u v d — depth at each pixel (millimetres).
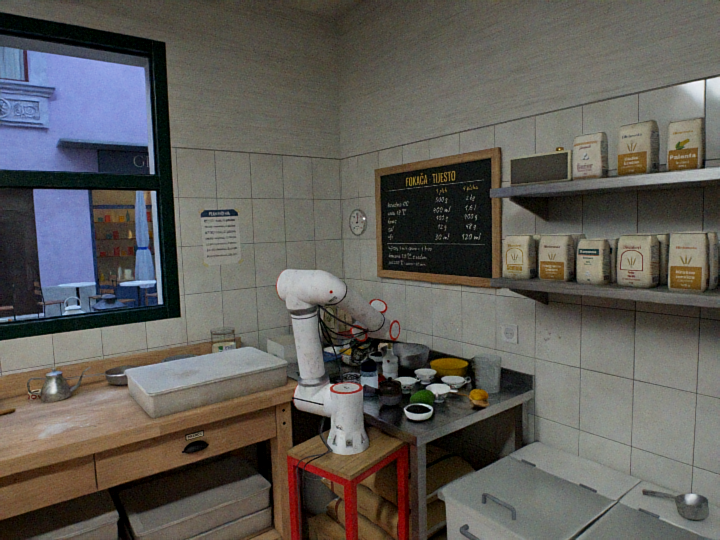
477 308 2262
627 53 1640
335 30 2976
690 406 1567
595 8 1713
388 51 2616
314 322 1680
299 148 2867
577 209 1833
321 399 1683
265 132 2728
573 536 1423
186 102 2452
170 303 2458
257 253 2738
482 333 2249
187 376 1950
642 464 1705
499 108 2078
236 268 2666
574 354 1888
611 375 1776
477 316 2266
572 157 1579
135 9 2279
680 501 1488
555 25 1841
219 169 2578
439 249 2407
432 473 1995
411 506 1701
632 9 1613
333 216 3041
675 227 1566
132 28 2276
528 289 1707
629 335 1712
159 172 2392
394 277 2682
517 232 2055
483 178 2157
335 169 3032
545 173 1683
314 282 1580
